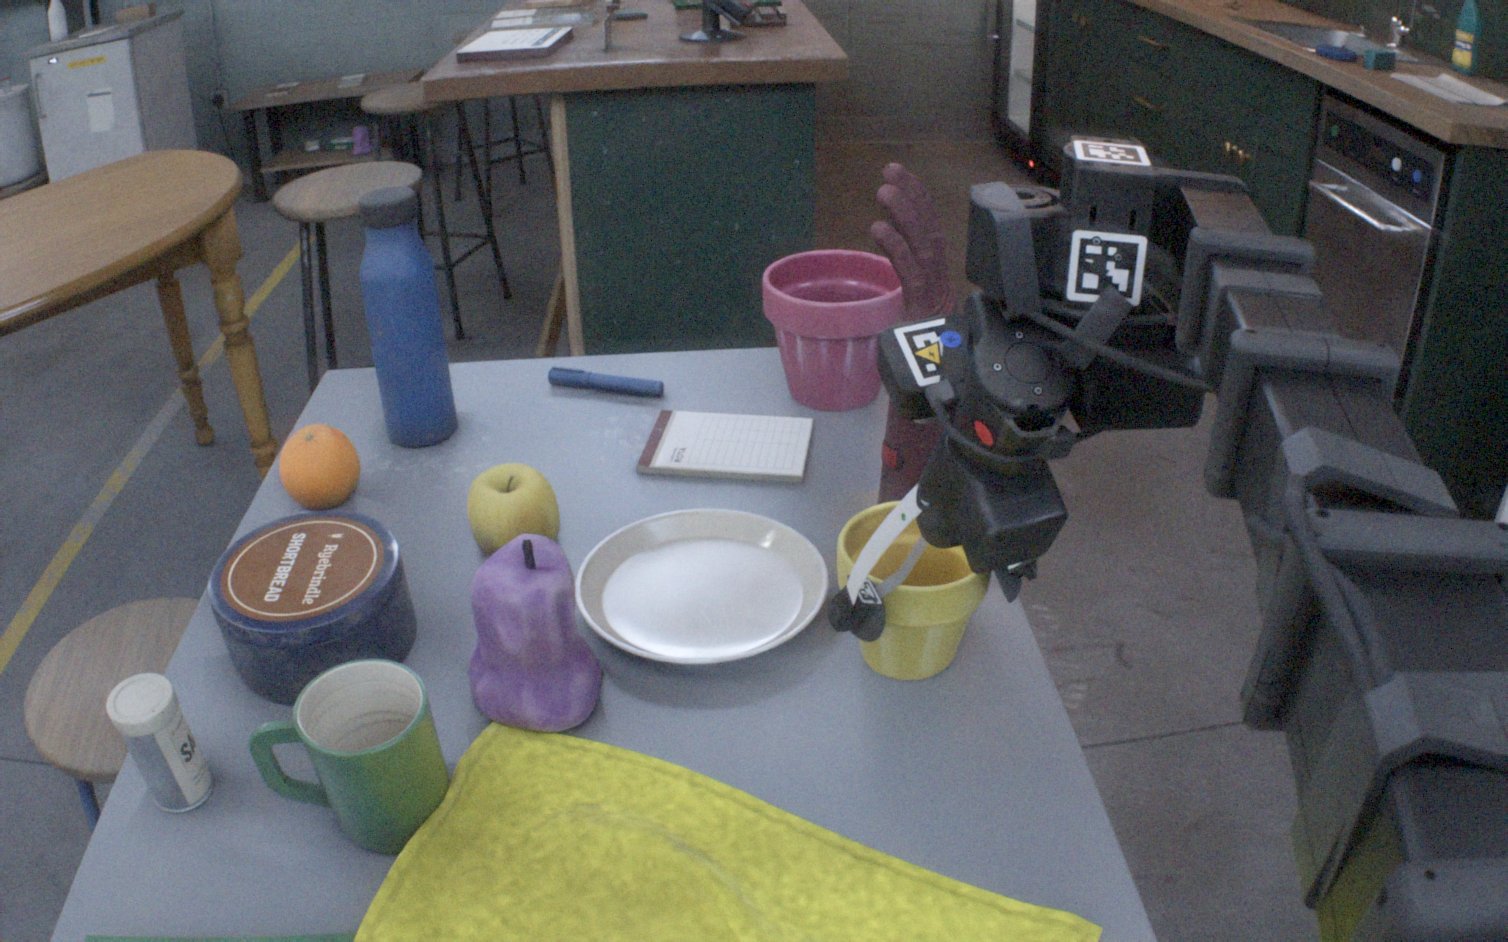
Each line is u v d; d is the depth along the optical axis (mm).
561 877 579
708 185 1775
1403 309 1909
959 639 733
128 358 2915
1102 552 2098
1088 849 597
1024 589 2001
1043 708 709
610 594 816
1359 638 169
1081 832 610
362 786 553
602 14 2142
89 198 1845
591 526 904
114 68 3563
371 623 703
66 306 1661
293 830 597
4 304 1360
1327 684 186
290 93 4138
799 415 1071
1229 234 359
